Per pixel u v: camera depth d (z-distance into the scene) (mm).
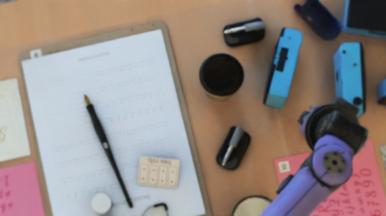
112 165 1182
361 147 848
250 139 1195
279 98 1159
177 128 1204
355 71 1169
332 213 1188
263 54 1235
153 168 1180
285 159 1202
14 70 1222
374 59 1238
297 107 1220
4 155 1193
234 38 1228
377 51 1240
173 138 1201
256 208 1088
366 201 1192
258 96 1222
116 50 1226
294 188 813
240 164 1201
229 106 1218
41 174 1188
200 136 1208
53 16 1240
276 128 1213
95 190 1183
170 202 1181
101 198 1144
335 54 1219
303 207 805
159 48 1228
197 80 1225
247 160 1202
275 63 1164
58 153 1192
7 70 1222
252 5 1251
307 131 949
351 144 847
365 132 855
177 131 1203
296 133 1212
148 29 1236
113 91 1213
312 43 1241
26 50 1229
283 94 1150
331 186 815
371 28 1208
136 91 1214
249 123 1214
